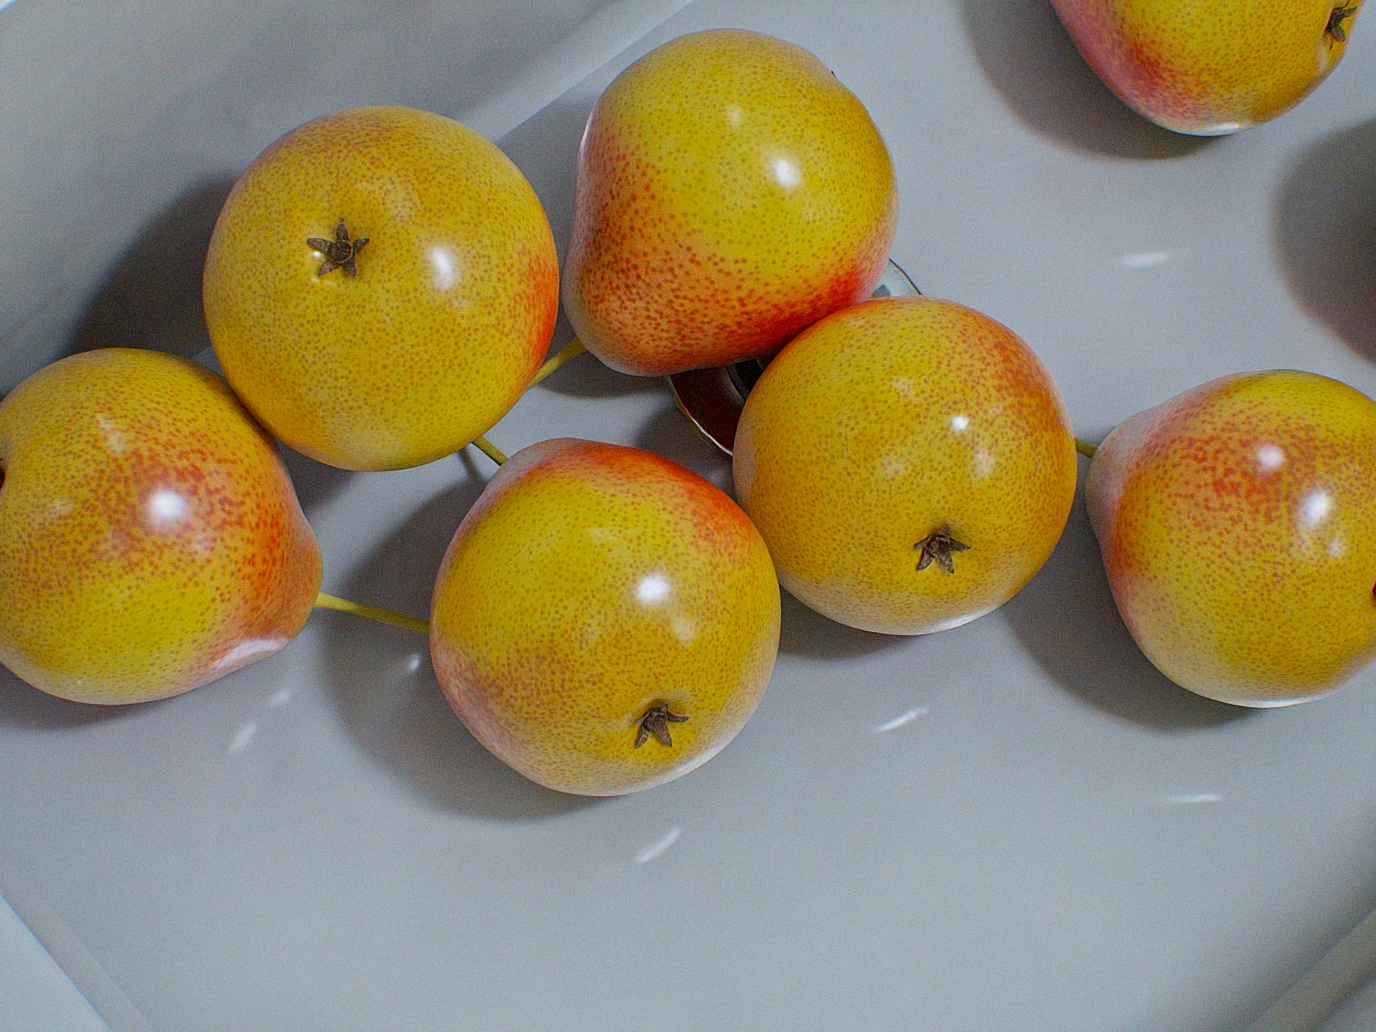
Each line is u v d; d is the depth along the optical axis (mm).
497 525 628
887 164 674
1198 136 747
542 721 623
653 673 619
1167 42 699
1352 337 735
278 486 630
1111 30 707
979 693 690
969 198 732
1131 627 671
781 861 670
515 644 619
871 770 680
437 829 662
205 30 622
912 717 686
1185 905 680
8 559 613
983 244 729
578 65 728
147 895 648
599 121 672
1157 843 684
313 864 655
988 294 724
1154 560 656
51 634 615
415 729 668
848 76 739
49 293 648
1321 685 663
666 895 664
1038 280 728
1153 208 739
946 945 669
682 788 673
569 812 667
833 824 675
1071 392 719
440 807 663
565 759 629
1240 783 692
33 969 512
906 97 739
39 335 656
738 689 632
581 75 728
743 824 672
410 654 674
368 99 684
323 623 674
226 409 626
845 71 739
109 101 616
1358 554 648
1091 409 718
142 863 650
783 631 688
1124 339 726
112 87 613
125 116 623
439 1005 649
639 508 623
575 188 681
